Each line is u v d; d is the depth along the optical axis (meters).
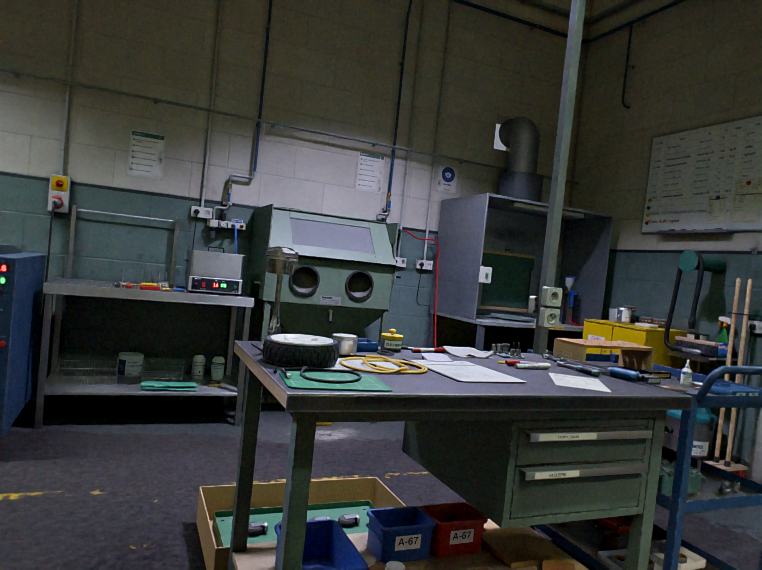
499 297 4.949
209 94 4.093
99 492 2.539
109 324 3.943
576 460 1.549
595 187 5.139
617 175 4.912
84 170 3.817
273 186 4.319
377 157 4.630
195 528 2.301
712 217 4.049
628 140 4.831
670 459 2.302
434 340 4.961
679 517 1.736
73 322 3.855
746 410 3.731
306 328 3.964
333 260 3.902
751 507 3.201
